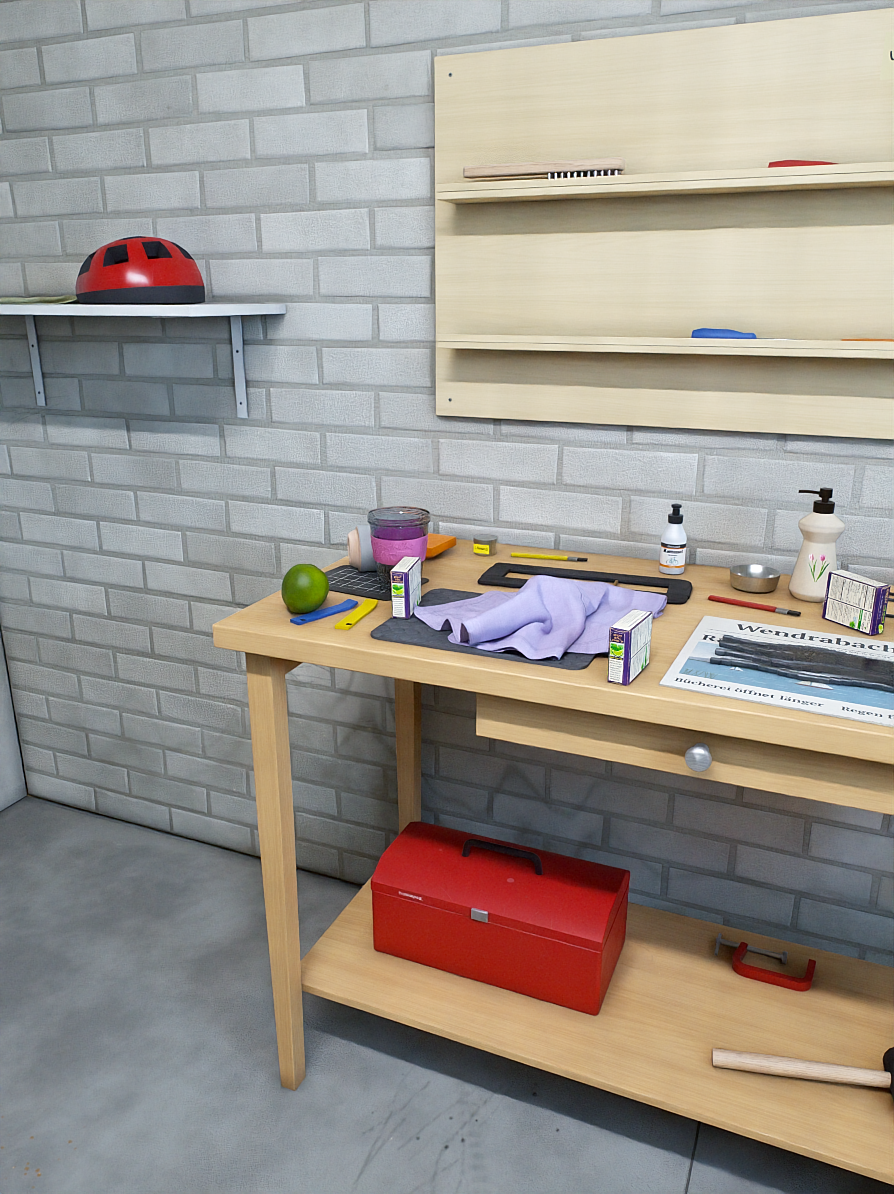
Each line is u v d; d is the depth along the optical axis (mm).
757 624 1325
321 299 1781
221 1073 1652
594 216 1519
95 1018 1778
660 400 1563
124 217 1904
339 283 1752
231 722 2192
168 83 1773
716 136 1415
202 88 1747
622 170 1450
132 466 2083
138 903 2114
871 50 1307
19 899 2129
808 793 1093
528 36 1499
